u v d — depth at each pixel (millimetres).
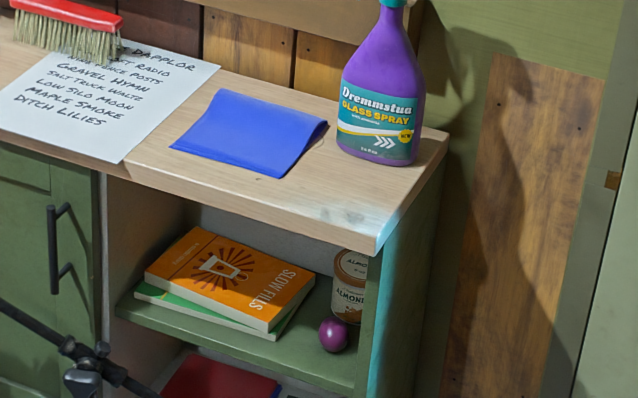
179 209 1999
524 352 1925
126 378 1825
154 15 1894
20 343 1960
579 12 1639
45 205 1801
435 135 1774
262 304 1853
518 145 1763
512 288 1879
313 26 1744
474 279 1897
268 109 1760
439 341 1978
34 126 1724
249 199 1630
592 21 1638
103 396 1963
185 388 2049
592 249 1795
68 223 1789
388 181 1678
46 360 1955
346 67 1671
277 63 1852
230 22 1850
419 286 1869
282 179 1665
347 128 1700
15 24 1896
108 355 1915
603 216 1764
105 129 1730
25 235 1845
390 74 1640
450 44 1730
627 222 1755
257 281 1893
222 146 1709
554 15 1654
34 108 1759
